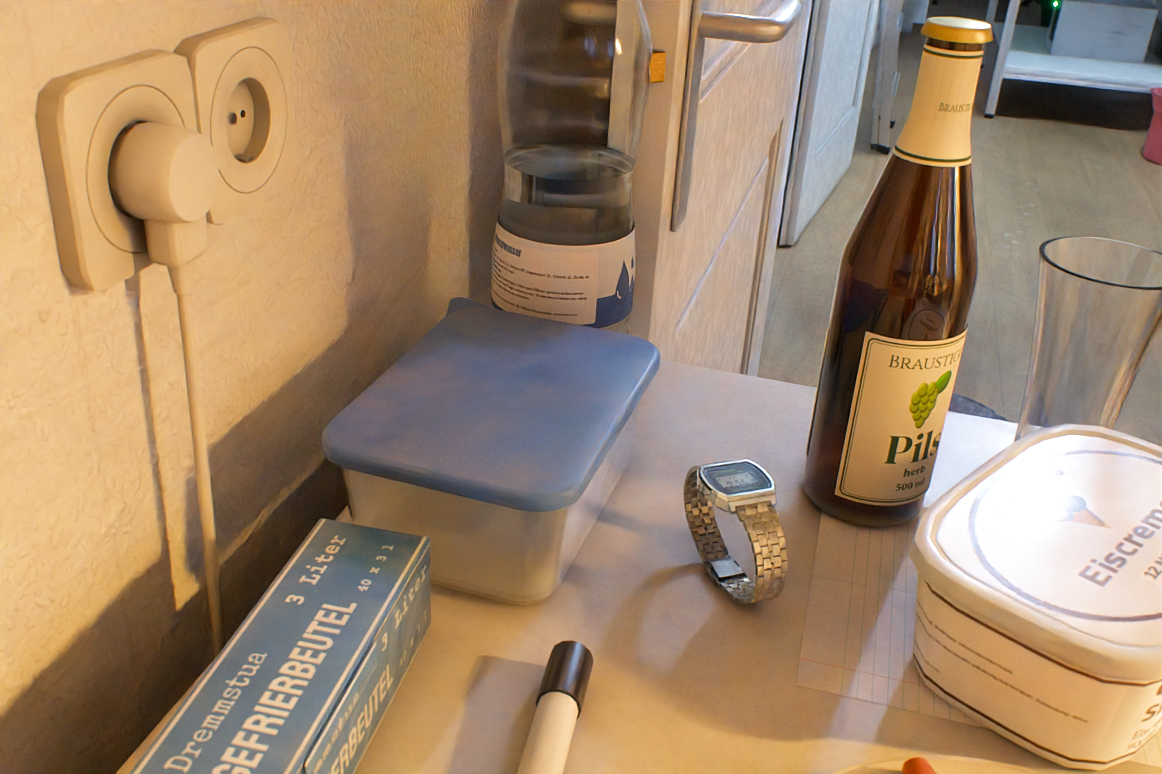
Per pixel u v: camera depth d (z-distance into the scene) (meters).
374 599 0.458
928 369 0.562
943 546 0.475
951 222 0.536
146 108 0.448
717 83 0.953
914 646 0.506
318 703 0.406
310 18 0.579
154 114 0.453
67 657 0.480
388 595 0.461
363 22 0.636
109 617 0.504
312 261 0.629
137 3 0.448
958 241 0.539
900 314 0.549
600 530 0.595
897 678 0.506
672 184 0.831
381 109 0.678
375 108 0.670
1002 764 0.440
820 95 3.243
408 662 0.492
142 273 0.483
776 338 2.832
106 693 0.513
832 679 0.503
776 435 0.693
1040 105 5.229
